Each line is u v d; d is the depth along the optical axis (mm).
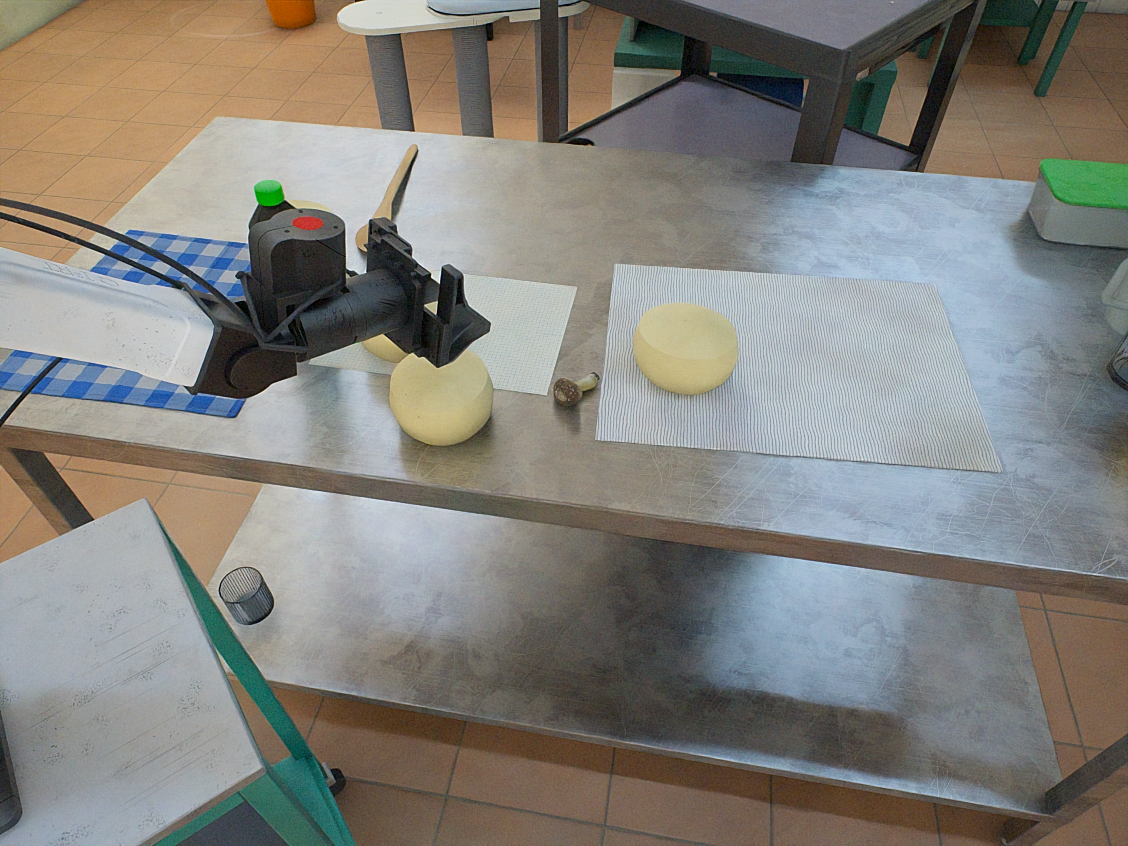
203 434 865
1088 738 1514
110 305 511
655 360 868
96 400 903
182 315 550
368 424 874
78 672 678
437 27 2264
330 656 1427
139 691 666
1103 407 886
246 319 529
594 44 3857
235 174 1254
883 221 1150
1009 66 3654
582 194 1206
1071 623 1682
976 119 3289
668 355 855
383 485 833
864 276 1058
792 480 816
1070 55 3737
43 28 4046
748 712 1352
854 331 974
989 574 763
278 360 612
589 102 3418
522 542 1597
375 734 1527
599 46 3840
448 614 1485
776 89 2503
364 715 1553
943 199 1190
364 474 825
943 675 1396
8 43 3883
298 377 927
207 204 1192
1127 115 3307
